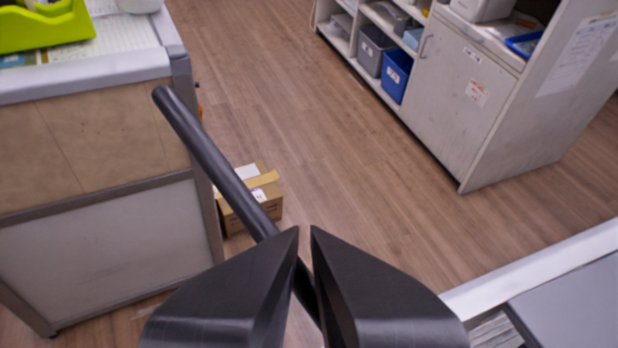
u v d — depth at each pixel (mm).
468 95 1597
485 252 1614
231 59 2447
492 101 1496
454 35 1580
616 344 419
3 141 768
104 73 744
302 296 138
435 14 1647
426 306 76
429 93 1809
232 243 1568
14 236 940
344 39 2547
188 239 1224
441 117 1778
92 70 737
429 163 1940
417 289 84
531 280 489
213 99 2172
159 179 989
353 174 1859
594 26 1298
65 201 919
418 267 1547
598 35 1345
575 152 2059
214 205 1143
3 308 1348
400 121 2138
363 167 1894
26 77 703
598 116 2278
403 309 75
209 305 76
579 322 433
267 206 1548
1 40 717
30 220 916
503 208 1776
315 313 137
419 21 1751
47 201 908
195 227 1197
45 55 762
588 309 444
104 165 900
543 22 1628
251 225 145
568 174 1947
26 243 970
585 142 2117
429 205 1761
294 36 2682
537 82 1398
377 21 2038
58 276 1100
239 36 2637
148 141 903
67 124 795
